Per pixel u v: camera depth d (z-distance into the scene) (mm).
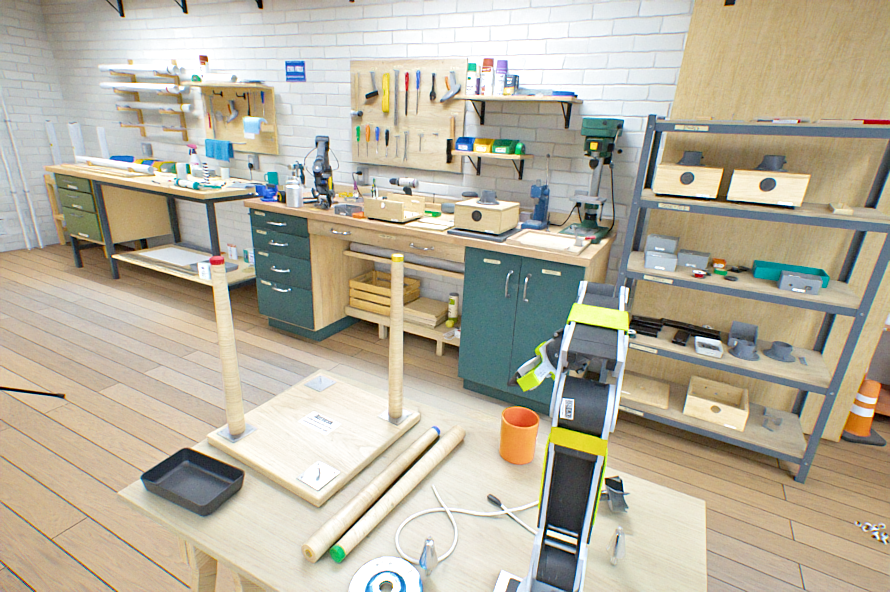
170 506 882
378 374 2817
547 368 776
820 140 2104
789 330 2355
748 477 2134
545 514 602
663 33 2323
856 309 1856
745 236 2331
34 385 2560
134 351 2954
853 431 2460
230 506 887
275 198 3164
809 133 1777
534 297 2273
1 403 2401
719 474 2141
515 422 1081
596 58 2488
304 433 1063
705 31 2188
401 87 3031
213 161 4119
